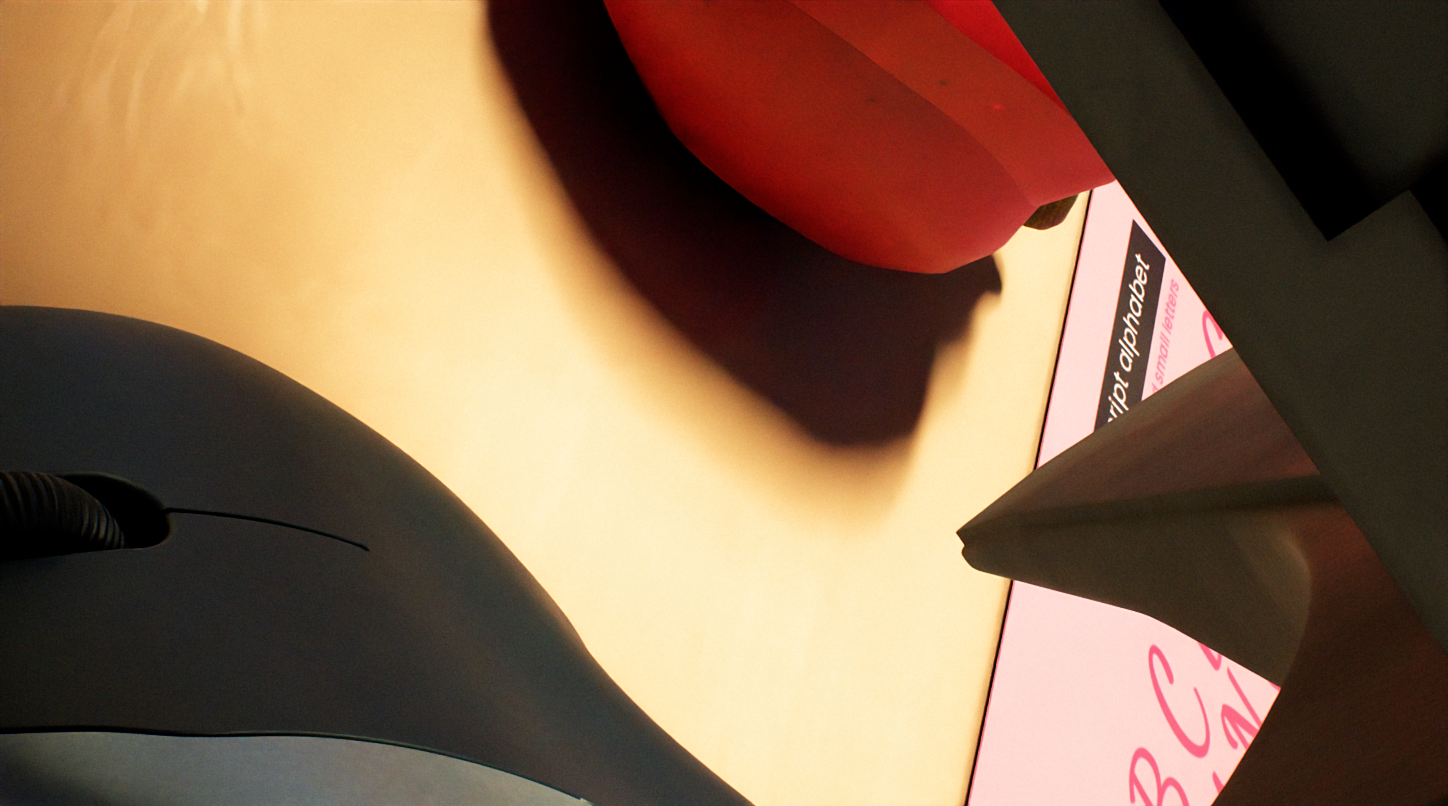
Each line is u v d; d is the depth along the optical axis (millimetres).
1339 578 85
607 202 331
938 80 311
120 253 269
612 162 334
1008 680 368
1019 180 327
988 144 320
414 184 305
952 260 342
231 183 283
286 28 296
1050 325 406
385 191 301
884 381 367
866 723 343
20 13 267
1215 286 53
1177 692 402
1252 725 417
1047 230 413
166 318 271
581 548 310
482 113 318
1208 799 400
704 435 334
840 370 360
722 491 333
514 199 318
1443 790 56
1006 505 163
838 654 342
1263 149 51
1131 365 419
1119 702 388
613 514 316
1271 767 67
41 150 265
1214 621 125
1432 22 50
